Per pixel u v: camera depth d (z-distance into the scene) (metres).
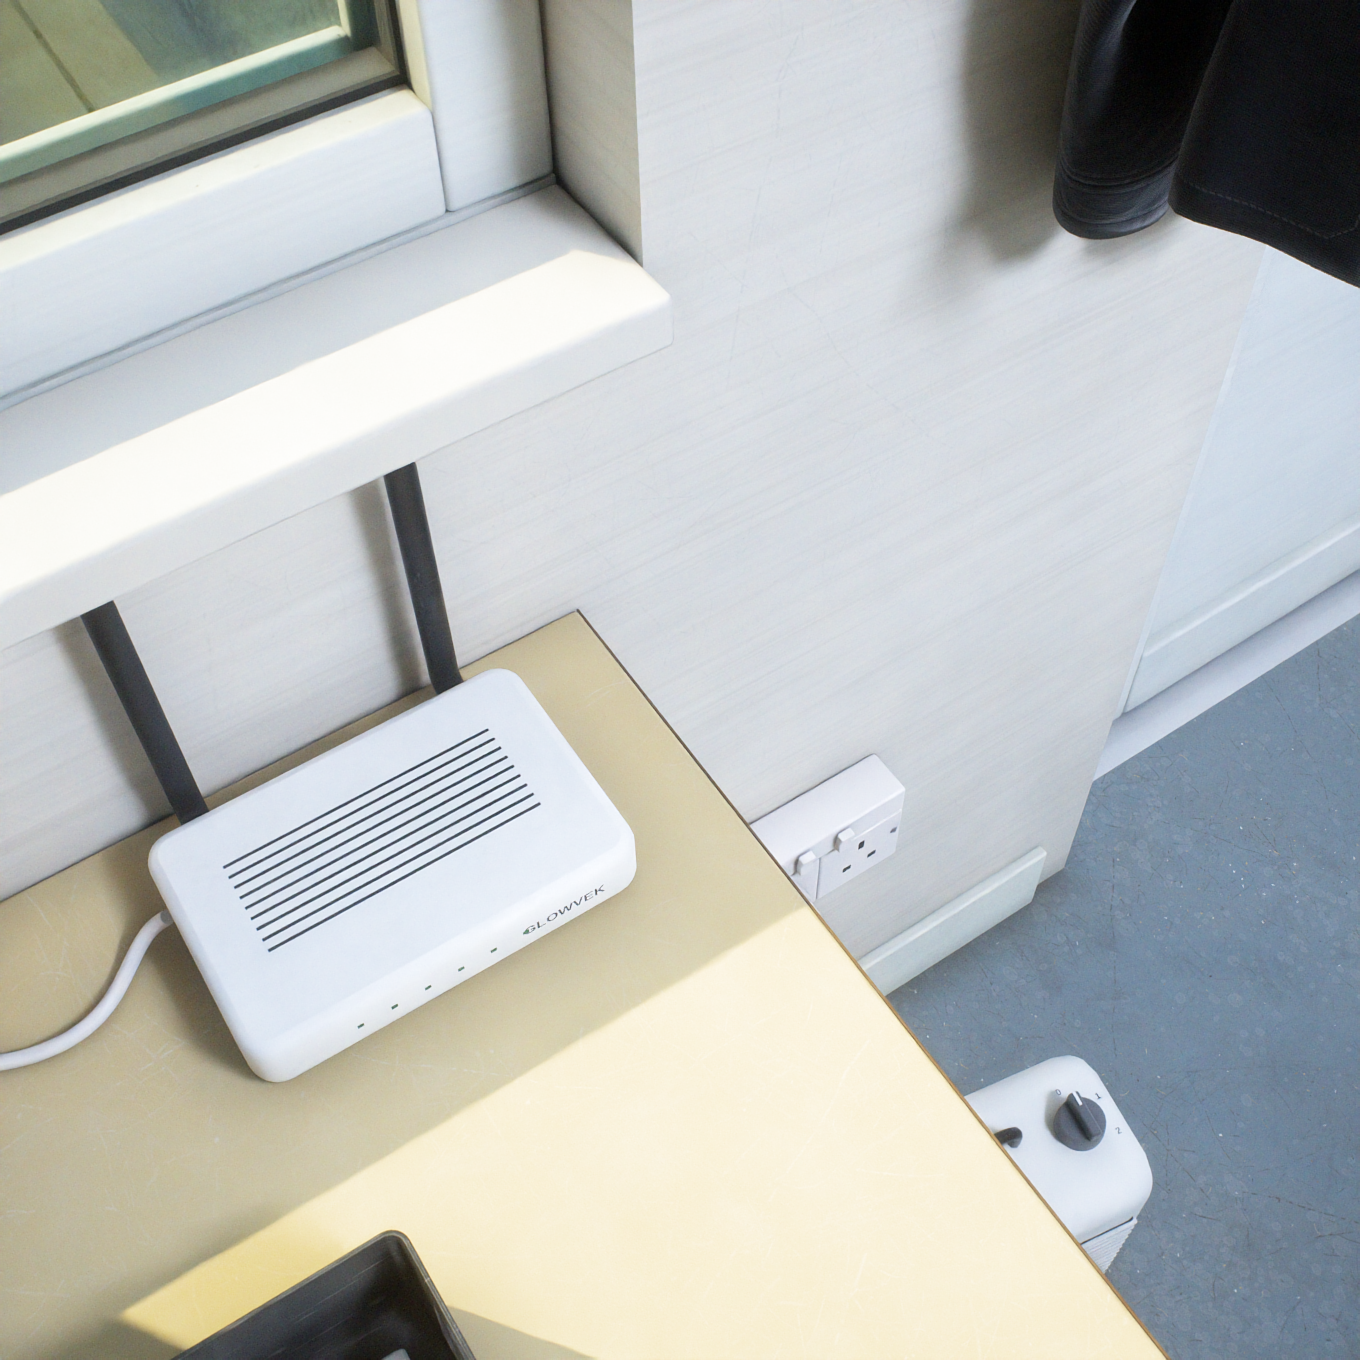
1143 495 1.121
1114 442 1.044
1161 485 1.126
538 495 0.758
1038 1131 1.182
